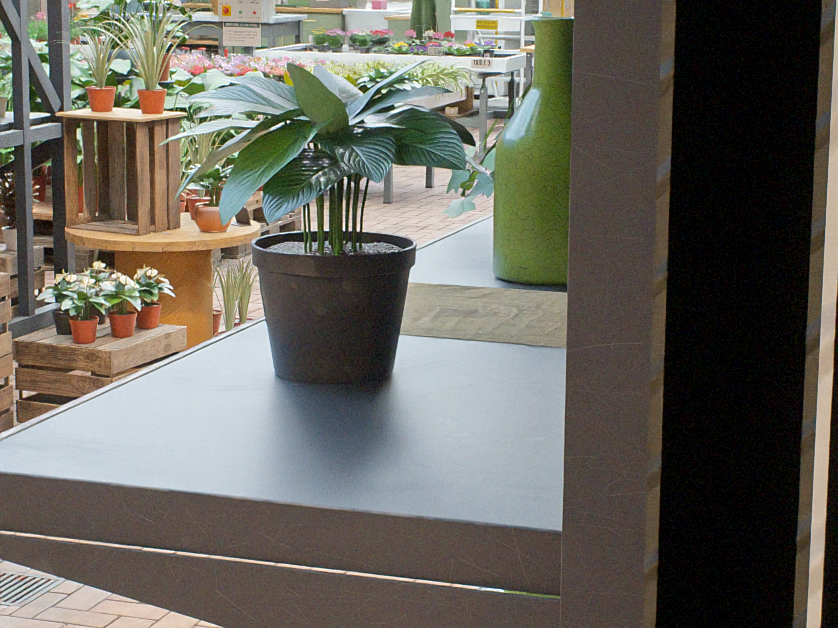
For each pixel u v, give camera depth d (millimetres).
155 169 8185
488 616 1127
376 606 1148
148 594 1195
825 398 894
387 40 16129
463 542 1130
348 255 1459
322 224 1477
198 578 1182
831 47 867
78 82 11171
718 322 904
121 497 1196
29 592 5552
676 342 912
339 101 1419
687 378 913
